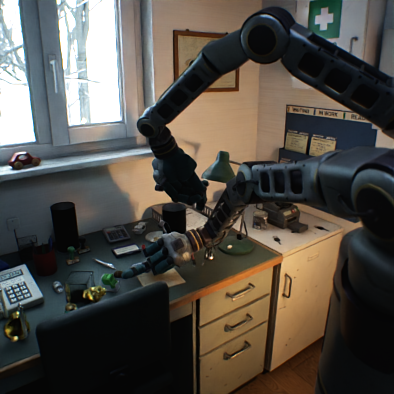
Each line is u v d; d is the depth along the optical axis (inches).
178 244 46.90
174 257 46.37
